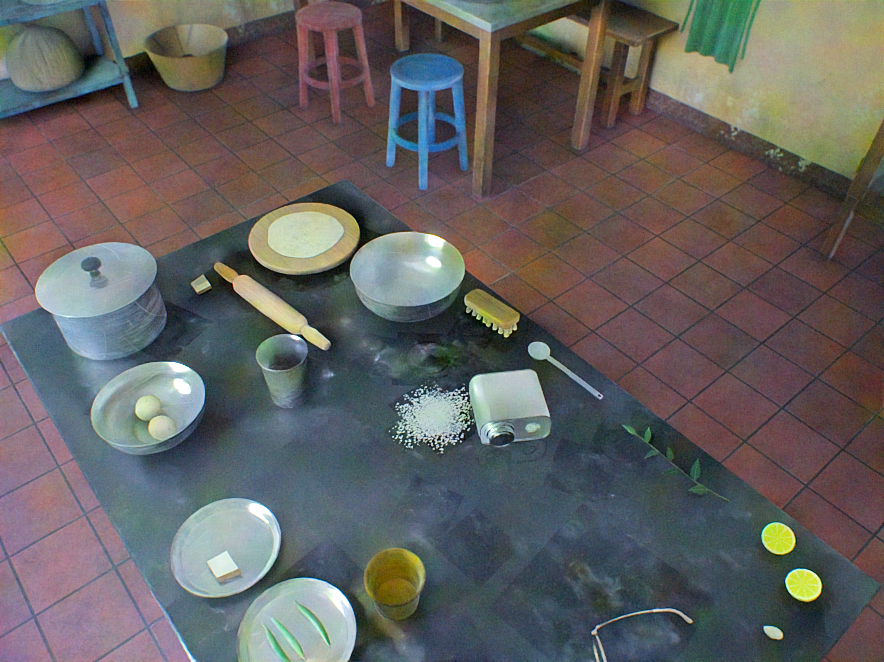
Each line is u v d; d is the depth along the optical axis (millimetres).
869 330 2499
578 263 2739
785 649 937
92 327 1216
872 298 2615
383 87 3721
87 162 3196
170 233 2844
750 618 965
